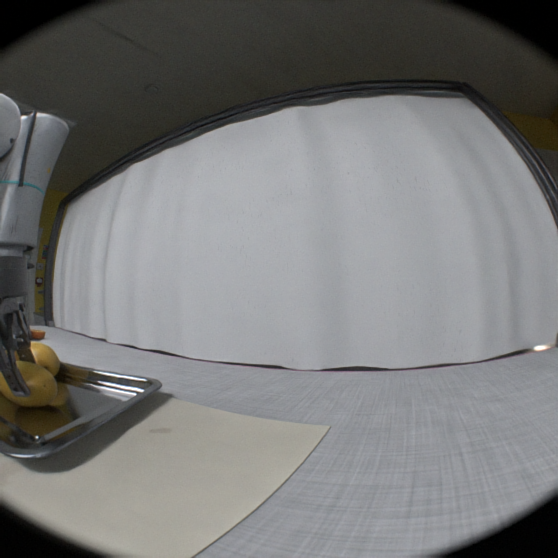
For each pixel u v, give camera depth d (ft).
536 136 2.233
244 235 1.839
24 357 0.576
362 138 1.519
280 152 1.785
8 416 0.301
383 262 1.422
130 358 1.666
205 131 2.223
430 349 1.245
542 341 0.888
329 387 1.093
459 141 1.218
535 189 0.942
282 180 1.740
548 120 1.790
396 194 1.406
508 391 0.544
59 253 3.343
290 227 1.651
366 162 1.503
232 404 0.904
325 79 3.213
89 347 1.893
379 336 1.395
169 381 1.187
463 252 1.203
